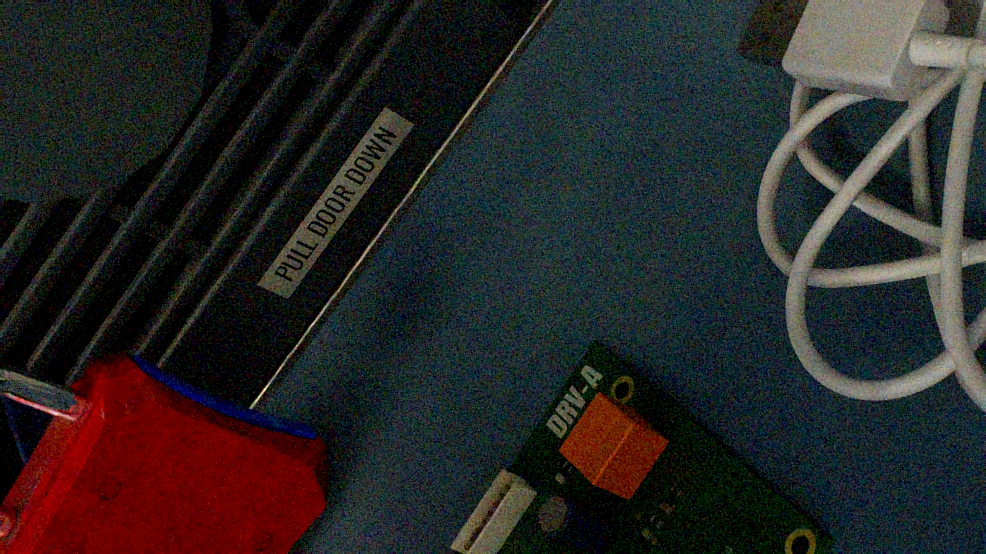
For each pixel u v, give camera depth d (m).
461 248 0.339
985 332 0.222
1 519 0.306
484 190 0.341
